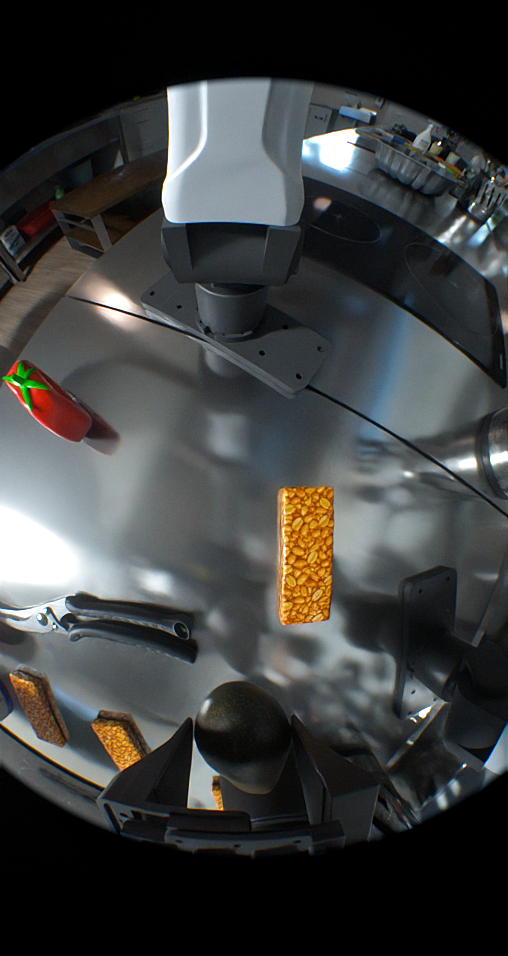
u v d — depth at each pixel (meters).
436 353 0.260
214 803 0.155
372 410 0.238
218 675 0.192
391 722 0.195
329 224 0.272
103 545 0.198
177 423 0.218
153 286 0.223
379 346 0.250
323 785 0.051
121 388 0.217
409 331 0.259
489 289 0.305
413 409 0.244
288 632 0.204
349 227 0.276
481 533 0.236
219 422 0.222
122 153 0.888
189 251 0.102
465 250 0.328
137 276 0.235
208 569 0.205
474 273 0.306
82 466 0.205
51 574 0.188
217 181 0.061
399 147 0.300
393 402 0.242
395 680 0.204
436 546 0.227
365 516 0.224
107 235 0.923
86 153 0.664
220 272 0.121
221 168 0.055
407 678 0.196
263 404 0.227
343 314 0.251
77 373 0.214
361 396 0.239
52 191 0.984
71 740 0.153
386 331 0.255
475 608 0.224
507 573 0.226
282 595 0.195
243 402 0.226
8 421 0.200
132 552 0.200
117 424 0.213
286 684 0.196
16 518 0.190
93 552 0.196
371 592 0.215
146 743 0.168
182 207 0.074
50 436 0.204
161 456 0.213
